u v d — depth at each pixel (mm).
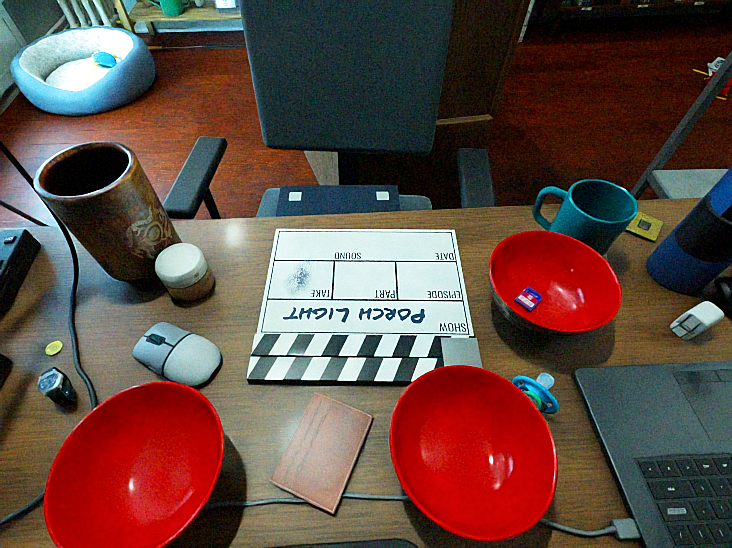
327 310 535
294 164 1898
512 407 404
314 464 417
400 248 600
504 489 386
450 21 788
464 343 494
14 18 2259
